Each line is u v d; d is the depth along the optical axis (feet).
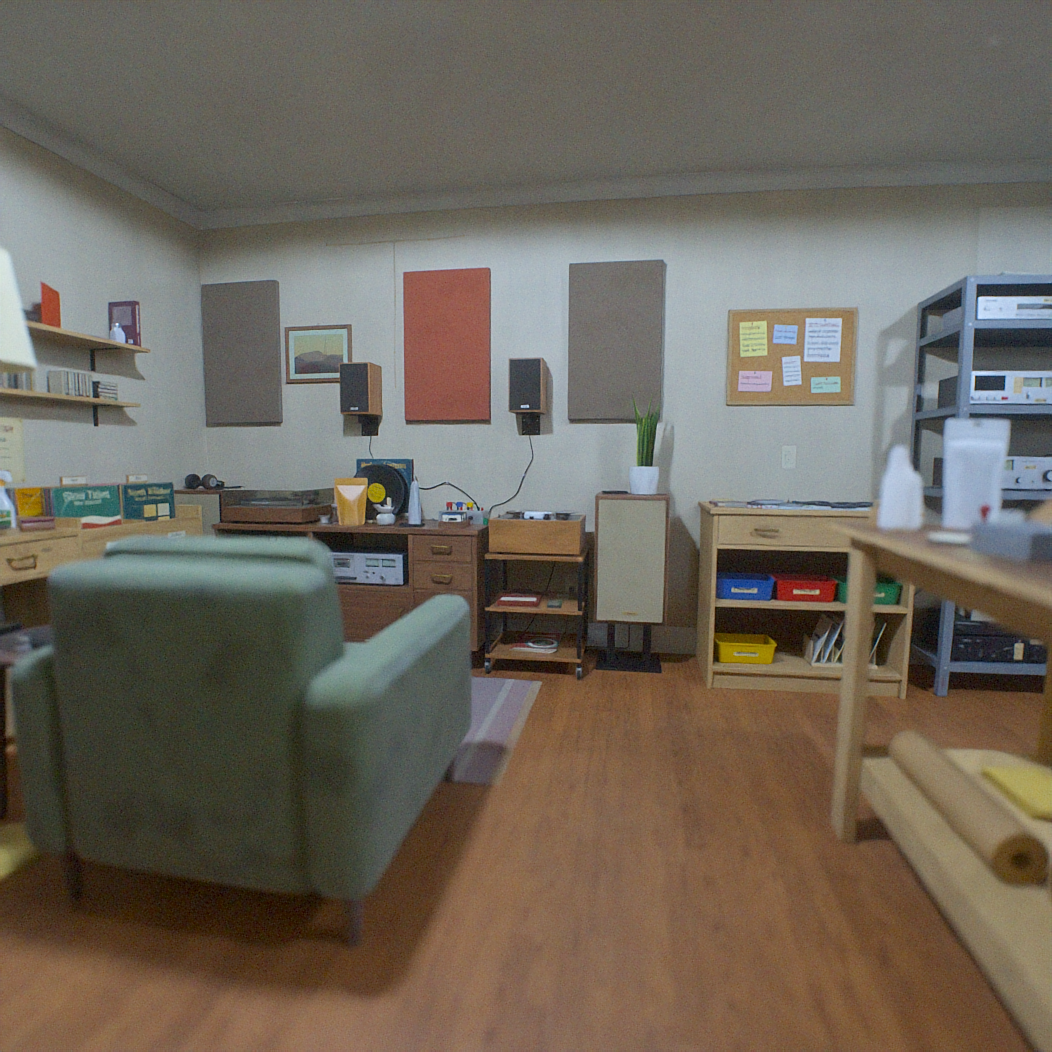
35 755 4.138
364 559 9.727
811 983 3.793
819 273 9.702
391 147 8.878
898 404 9.709
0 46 6.393
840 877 4.807
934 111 7.705
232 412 11.462
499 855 5.118
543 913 4.441
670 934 4.232
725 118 8.044
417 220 10.672
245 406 11.406
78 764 4.088
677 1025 3.511
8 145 7.683
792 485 10.106
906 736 4.903
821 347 9.767
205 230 11.343
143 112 7.821
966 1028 3.428
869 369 9.727
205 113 7.894
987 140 8.354
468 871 4.908
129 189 9.658
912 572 4.346
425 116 8.060
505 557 9.335
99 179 9.119
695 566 10.501
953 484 4.935
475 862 5.023
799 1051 3.327
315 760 3.768
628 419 10.379
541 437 10.708
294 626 3.767
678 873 4.886
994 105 7.502
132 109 7.742
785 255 9.758
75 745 4.075
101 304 9.273
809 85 7.261
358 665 4.067
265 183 10.003
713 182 9.752
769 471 10.143
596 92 7.507
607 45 6.619
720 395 10.148
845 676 5.309
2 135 7.595
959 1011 3.545
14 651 5.264
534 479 10.804
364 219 10.824
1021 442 9.461
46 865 4.833
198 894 4.571
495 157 9.191
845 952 4.038
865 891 4.637
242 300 11.201
